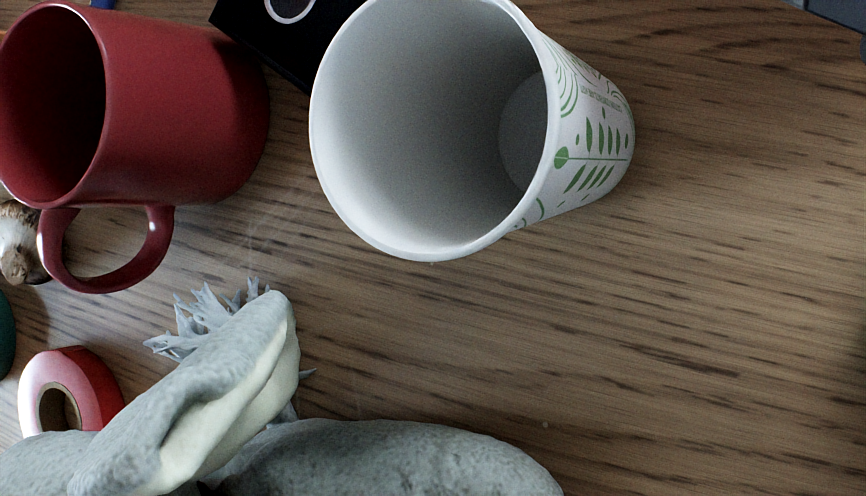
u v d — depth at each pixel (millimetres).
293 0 398
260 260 426
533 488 328
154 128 355
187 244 440
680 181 366
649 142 369
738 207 359
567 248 380
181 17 440
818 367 351
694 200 364
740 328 360
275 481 314
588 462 379
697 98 363
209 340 249
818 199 350
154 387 264
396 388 405
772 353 356
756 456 358
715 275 362
